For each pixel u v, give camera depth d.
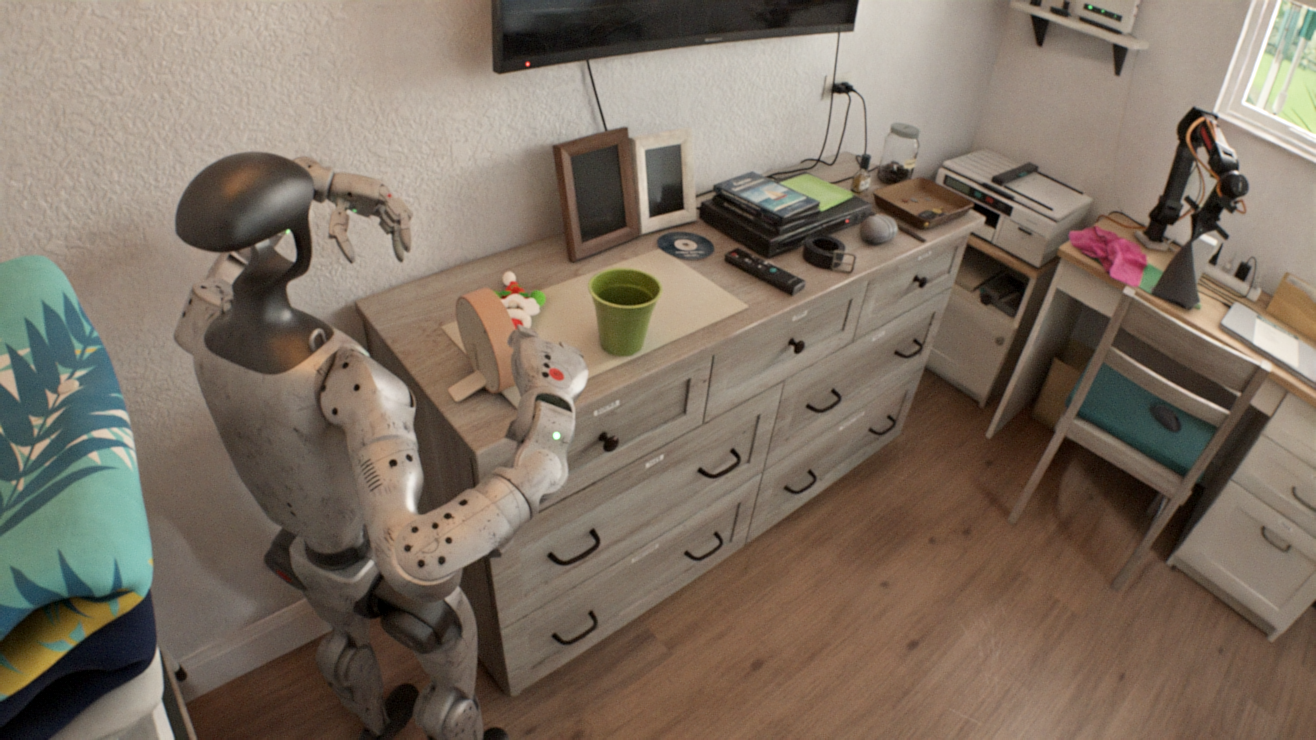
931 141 2.370
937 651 1.734
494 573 1.210
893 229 1.555
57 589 0.178
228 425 0.762
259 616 1.501
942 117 2.338
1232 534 1.756
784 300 1.359
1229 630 1.766
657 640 1.732
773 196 1.516
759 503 1.782
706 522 1.640
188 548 1.288
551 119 1.362
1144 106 2.028
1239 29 1.693
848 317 1.577
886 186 1.757
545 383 0.767
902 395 2.094
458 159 1.277
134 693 0.214
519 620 1.344
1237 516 1.731
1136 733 1.529
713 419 1.421
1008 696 1.629
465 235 1.375
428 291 1.302
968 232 1.734
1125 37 1.913
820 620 1.801
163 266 1.009
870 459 2.284
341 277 1.242
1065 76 2.207
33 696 0.184
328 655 1.203
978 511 2.127
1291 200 1.747
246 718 1.448
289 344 0.705
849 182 1.845
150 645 0.212
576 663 1.665
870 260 1.514
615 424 1.227
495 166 1.337
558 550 1.315
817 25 1.541
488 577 1.235
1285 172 1.735
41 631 0.186
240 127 0.986
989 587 1.899
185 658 1.402
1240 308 1.733
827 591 1.874
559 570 1.354
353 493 0.811
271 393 0.694
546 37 1.139
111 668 0.198
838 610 1.828
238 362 0.699
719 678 1.658
